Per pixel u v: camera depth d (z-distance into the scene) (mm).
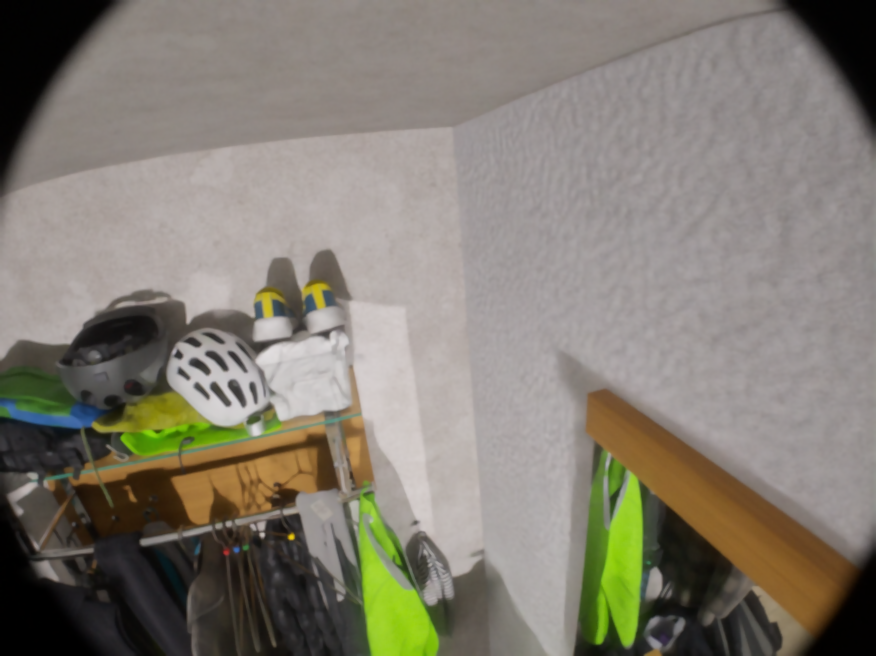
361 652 1084
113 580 828
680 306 459
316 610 1190
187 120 564
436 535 1477
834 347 299
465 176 1028
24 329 874
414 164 1050
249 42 315
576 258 640
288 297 1061
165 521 1123
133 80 341
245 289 1022
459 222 1135
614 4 302
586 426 635
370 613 1022
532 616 1155
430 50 404
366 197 1041
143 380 763
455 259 1165
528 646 1244
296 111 633
